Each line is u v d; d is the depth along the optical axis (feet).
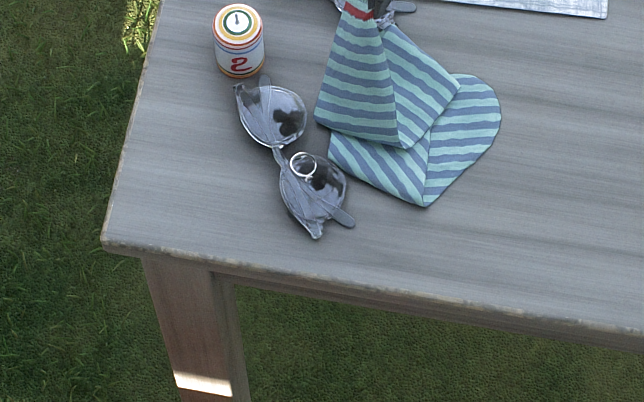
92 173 6.962
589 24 4.475
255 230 4.248
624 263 4.210
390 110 4.202
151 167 4.315
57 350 6.665
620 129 4.354
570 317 4.155
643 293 4.179
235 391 5.724
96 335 6.689
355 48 4.167
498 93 4.395
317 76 4.415
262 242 4.235
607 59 4.434
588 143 4.339
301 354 6.658
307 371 6.631
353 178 4.302
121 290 6.763
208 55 4.440
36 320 6.714
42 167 6.973
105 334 6.663
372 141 4.320
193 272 4.526
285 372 6.629
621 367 6.630
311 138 4.346
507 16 4.484
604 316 4.156
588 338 4.505
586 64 4.428
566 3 4.484
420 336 6.685
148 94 4.396
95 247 6.835
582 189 4.289
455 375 6.622
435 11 4.490
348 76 4.228
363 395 6.592
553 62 4.430
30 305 6.738
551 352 6.657
